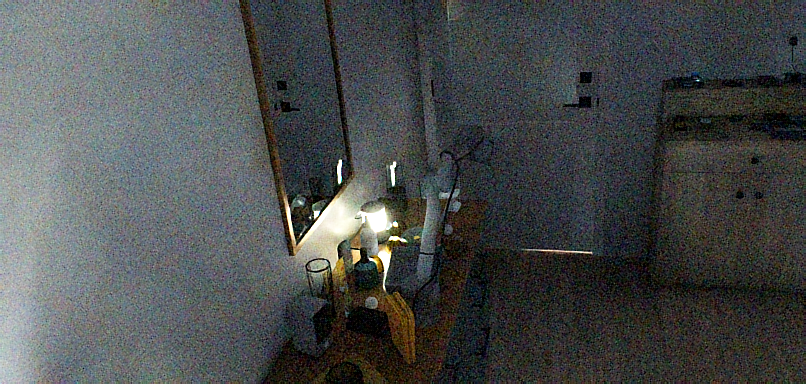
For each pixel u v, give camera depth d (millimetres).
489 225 4015
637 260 3800
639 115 3478
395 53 3177
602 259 3848
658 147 3390
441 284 2211
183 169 1480
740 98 3278
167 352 1436
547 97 3576
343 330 2031
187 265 1504
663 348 3084
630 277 3649
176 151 1453
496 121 3715
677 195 3232
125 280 1297
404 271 2304
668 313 3321
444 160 1969
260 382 1870
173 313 1455
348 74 2532
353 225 2628
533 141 3709
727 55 3234
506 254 4010
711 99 3317
